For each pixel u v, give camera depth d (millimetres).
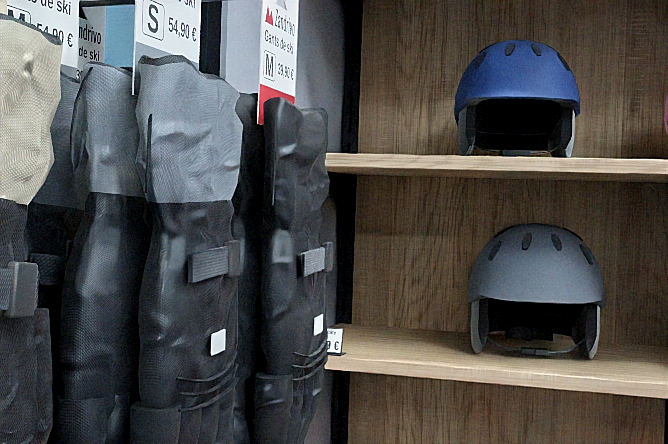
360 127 1893
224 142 590
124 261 544
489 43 1820
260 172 738
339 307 1906
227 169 598
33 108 405
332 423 1912
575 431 1781
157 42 564
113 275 533
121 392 554
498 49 1506
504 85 1456
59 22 624
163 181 530
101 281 530
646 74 1741
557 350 1639
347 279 1901
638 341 1749
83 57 814
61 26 626
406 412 1871
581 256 1481
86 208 544
